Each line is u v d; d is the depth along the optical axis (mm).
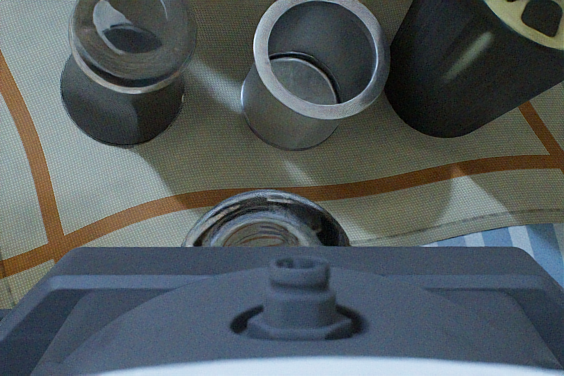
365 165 572
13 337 211
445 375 56
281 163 563
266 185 559
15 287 521
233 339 123
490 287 209
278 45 561
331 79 578
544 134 596
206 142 559
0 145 538
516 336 183
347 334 128
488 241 574
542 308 209
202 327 130
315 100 575
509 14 441
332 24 536
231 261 220
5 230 527
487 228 574
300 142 551
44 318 210
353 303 136
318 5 519
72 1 566
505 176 585
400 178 573
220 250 229
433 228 569
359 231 561
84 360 141
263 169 561
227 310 134
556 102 602
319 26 542
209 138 560
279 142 555
